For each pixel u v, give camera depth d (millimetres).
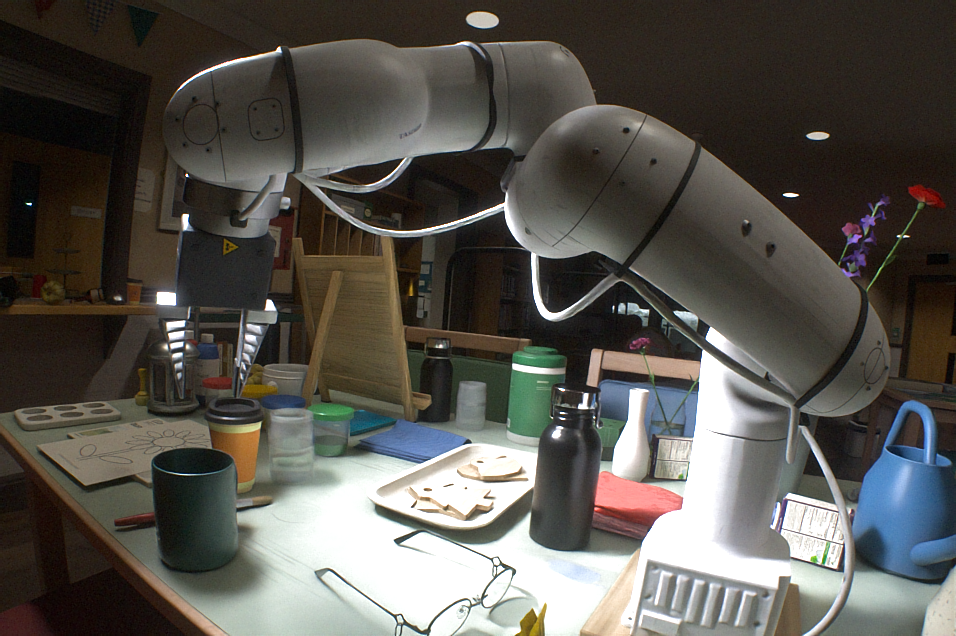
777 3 1781
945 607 265
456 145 341
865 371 248
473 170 4838
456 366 1451
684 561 349
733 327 248
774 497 359
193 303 345
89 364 1908
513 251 2212
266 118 260
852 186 4058
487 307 4989
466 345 1465
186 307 355
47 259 3034
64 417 737
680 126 3483
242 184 318
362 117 269
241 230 338
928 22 1671
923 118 2476
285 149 271
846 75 2224
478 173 4933
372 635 360
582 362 7478
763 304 237
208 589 382
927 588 420
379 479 718
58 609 617
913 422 1994
